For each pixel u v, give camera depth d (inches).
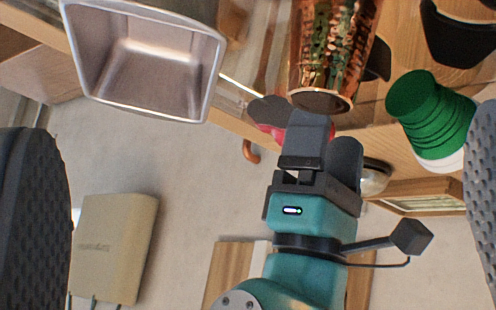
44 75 92.29
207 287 62.51
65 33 30.00
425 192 39.79
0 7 28.52
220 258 62.51
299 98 20.91
